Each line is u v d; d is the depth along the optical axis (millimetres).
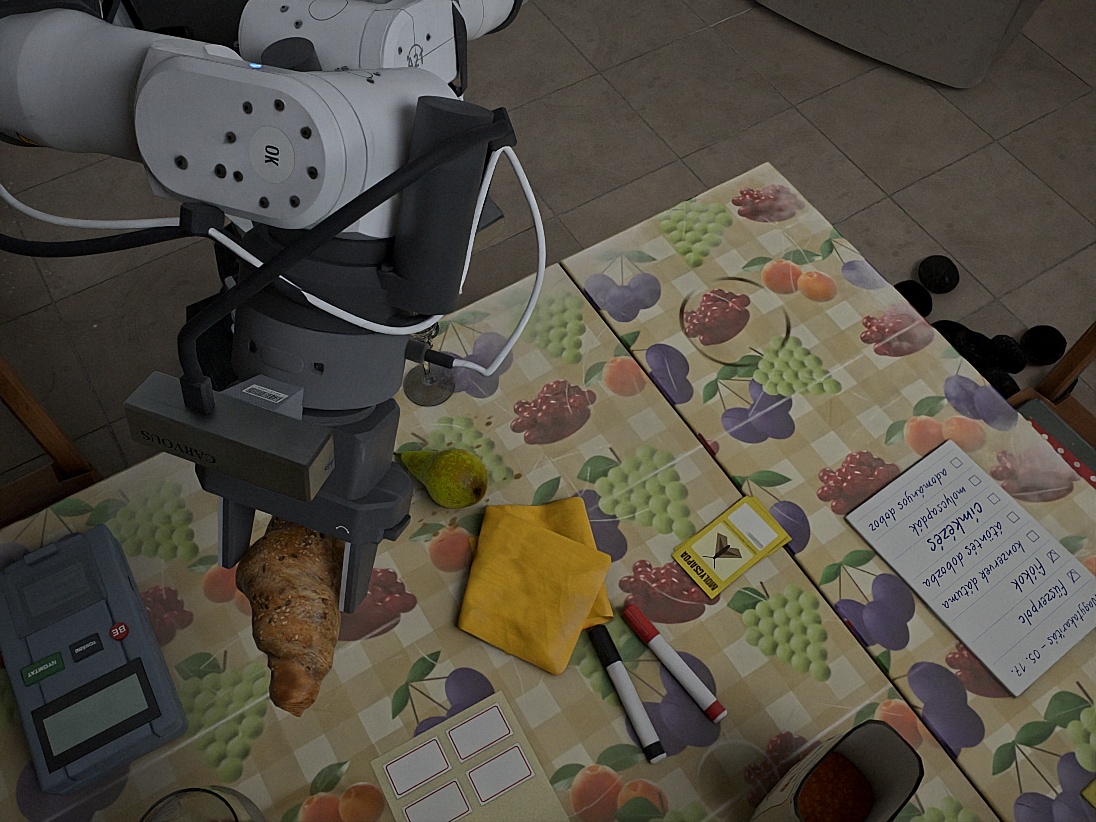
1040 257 2065
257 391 446
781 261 1086
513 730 820
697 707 833
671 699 836
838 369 1013
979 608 877
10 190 2109
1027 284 2027
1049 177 2185
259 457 412
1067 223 2115
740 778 804
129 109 459
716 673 848
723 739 820
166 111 420
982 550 906
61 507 917
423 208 432
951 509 927
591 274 1071
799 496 937
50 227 2058
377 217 440
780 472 950
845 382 1005
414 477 940
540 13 2442
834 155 2208
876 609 880
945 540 910
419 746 811
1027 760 815
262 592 540
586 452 957
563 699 834
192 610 868
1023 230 2103
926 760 814
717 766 808
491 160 453
